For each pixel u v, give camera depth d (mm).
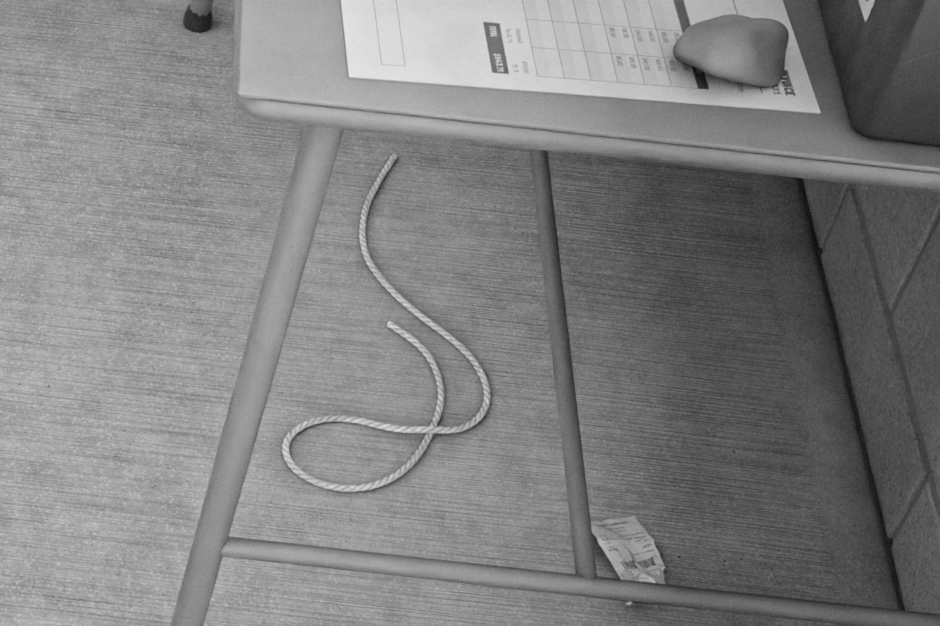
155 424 2077
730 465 2090
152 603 1929
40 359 2127
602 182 2367
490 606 1952
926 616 1651
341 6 1333
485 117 1270
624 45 1325
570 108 1281
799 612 1651
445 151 2385
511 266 2264
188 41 2490
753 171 1277
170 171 2332
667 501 2053
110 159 2339
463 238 2289
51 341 2145
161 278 2217
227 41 2495
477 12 1338
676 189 2367
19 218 2265
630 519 2033
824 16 1349
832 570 2007
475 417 2103
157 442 2062
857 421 2151
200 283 2216
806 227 2339
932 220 2030
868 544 2032
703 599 1652
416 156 2376
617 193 2356
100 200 2293
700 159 1272
